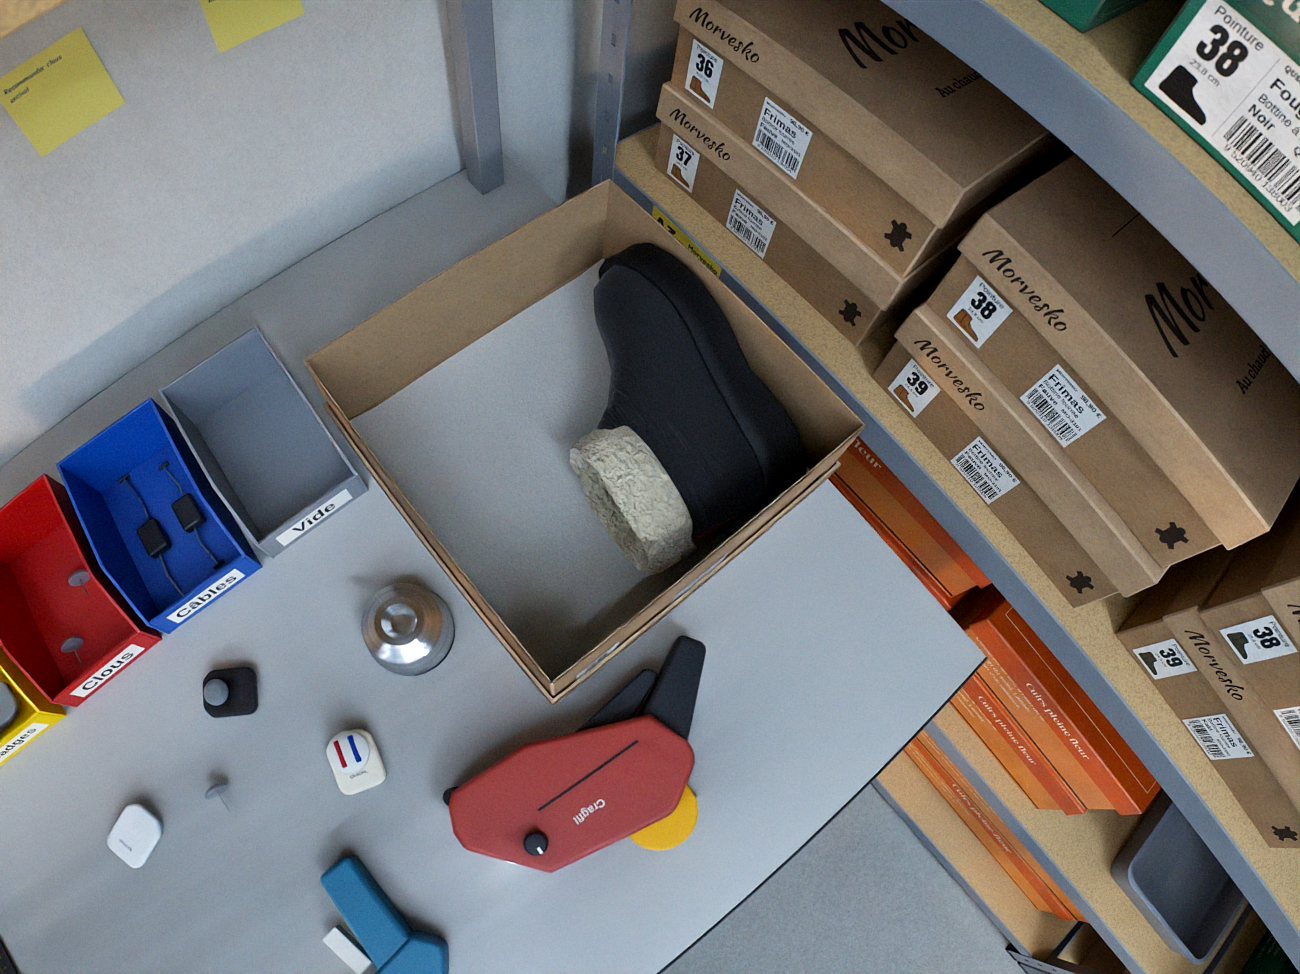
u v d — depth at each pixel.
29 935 0.468
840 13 0.580
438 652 0.575
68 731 0.535
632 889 0.543
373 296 0.711
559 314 0.711
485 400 0.671
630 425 0.591
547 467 0.653
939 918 1.352
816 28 0.566
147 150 0.500
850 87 0.539
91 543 0.523
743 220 0.743
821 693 0.611
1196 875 0.937
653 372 0.600
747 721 0.598
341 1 0.515
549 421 0.669
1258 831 0.589
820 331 0.741
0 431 0.587
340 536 0.623
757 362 0.636
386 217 0.748
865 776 0.589
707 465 0.588
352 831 0.538
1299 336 0.322
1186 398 0.463
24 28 0.353
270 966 0.491
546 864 0.502
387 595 0.567
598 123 0.759
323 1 0.504
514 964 0.514
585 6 0.694
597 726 0.554
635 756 0.536
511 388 0.677
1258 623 0.482
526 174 0.784
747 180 0.690
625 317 0.616
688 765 0.537
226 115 0.529
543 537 0.631
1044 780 0.895
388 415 0.658
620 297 0.619
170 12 0.423
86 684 0.530
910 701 0.615
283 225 0.672
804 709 0.606
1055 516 0.613
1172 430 0.466
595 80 0.804
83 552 0.523
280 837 0.530
